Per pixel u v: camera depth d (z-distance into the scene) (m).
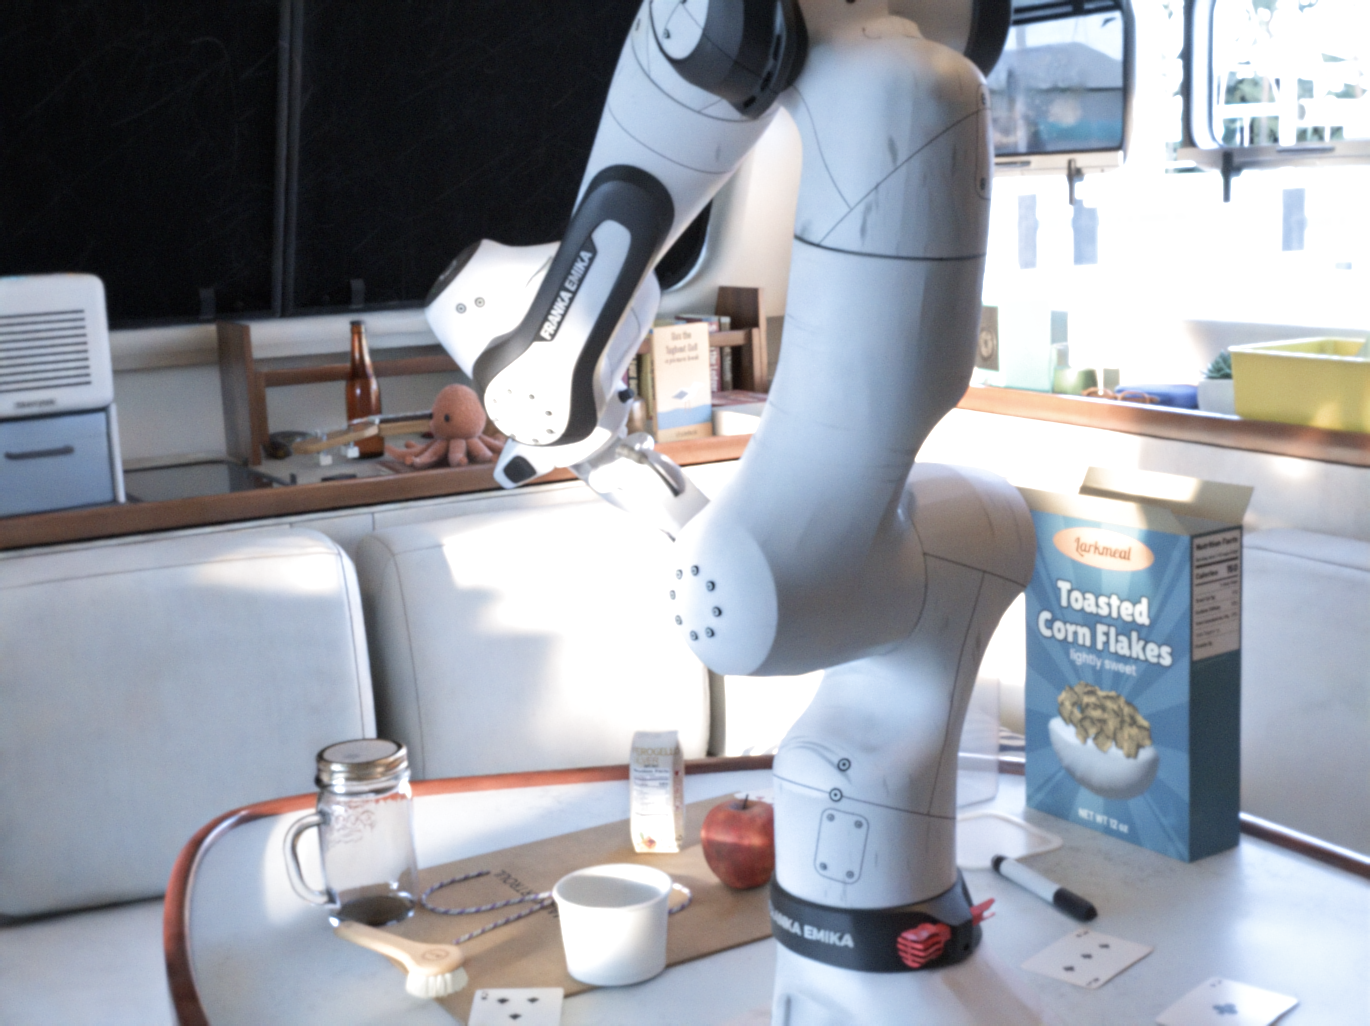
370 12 2.998
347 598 2.331
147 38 2.850
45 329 2.492
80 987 2.029
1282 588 2.187
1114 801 1.590
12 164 2.849
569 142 3.291
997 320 2.938
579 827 1.675
